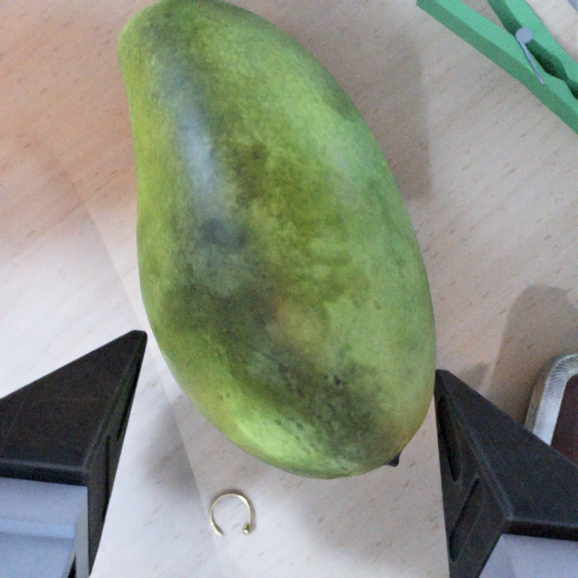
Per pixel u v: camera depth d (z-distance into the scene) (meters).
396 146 0.215
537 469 0.141
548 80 0.205
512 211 0.212
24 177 0.219
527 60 0.206
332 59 0.219
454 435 0.162
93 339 0.213
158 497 0.208
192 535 0.206
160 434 0.209
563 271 0.210
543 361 0.207
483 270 0.211
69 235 0.216
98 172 0.218
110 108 0.220
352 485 0.206
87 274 0.215
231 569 0.205
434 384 0.180
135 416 0.210
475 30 0.208
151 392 0.211
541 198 0.212
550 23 0.217
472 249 0.211
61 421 0.131
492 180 0.213
